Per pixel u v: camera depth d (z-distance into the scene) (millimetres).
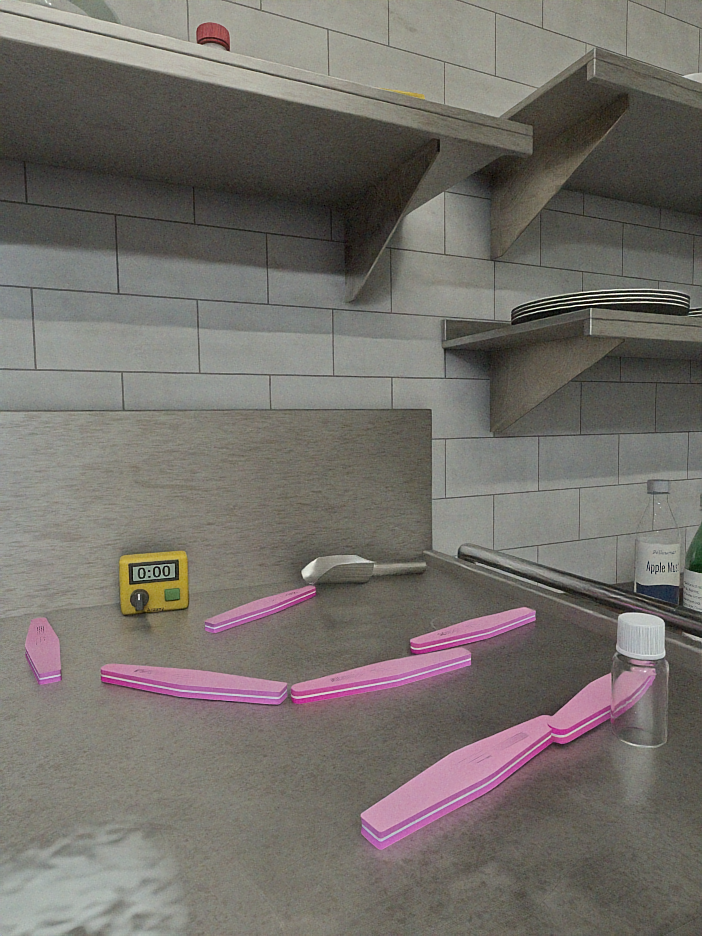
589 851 325
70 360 769
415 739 442
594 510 1168
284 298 882
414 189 725
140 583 735
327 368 917
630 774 395
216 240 836
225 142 689
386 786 386
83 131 658
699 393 1274
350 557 889
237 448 845
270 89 556
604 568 1189
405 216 957
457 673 556
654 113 817
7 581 736
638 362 1193
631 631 426
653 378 1214
